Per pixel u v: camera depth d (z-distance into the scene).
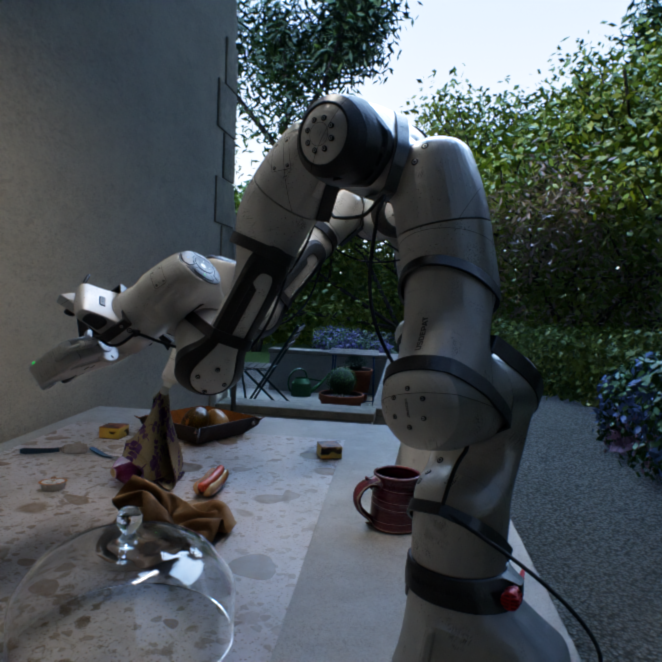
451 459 0.724
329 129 0.685
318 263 1.326
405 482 1.124
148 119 2.496
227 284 1.298
